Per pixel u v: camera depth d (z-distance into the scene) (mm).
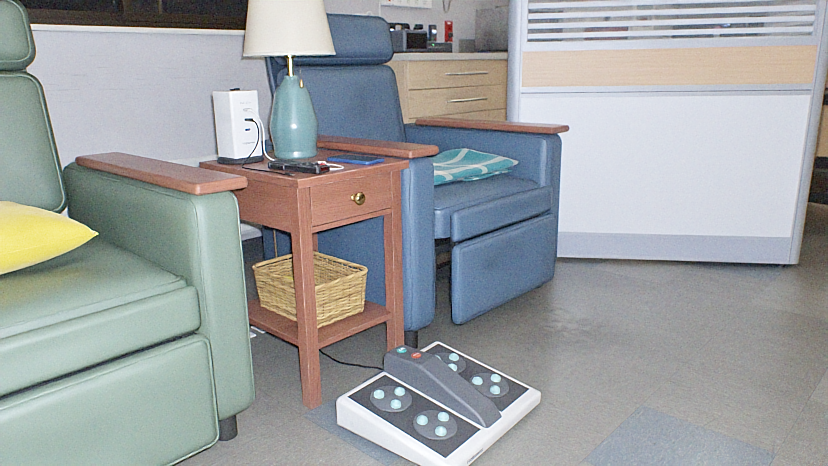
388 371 1565
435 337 1983
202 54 2491
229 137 1638
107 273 1245
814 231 3109
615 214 2639
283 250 2189
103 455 1127
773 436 1430
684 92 2471
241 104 1626
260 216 1575
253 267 1768
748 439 1421
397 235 1707
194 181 1258
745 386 1651
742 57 2407
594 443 1417
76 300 1137
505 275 2020
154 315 1169
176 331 1209
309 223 1475
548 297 2302
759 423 1482
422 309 1828
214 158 2498
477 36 3534
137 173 1410
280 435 1471
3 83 1585
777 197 2515
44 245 1247
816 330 1981
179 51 2420
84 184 1634
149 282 1233
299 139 1702
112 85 2259
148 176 1372
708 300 2245
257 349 1922
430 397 1489
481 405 1434
